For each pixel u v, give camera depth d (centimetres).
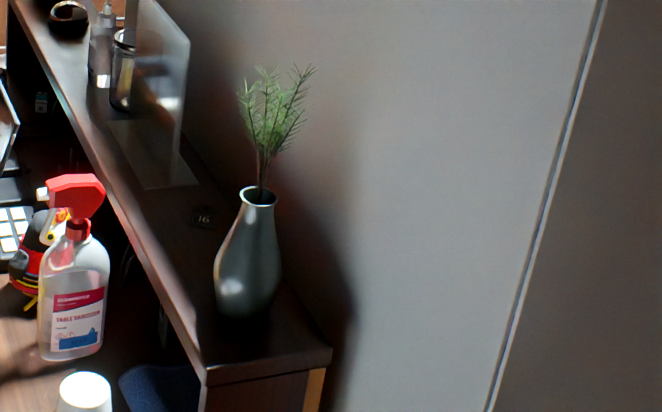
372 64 121.0
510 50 96.6
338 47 128.8
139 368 140.7
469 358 104.8
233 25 161.5
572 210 94.4
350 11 125.5
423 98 111.0
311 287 138.8
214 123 171.1
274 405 123.3
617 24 86.7
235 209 149.8
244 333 123.7
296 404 124.6
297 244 142.5
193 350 120.5
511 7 96.2
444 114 107.3
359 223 125.5
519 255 96.6
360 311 126.2
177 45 187.4
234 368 118.4
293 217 143.4
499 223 99.3
